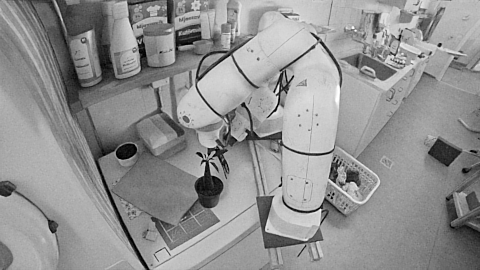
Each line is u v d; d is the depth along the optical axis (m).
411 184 1.922
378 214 1.672
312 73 0.324
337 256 1.406
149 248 0.588
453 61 6.068
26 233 0.215
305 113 0.296
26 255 0.241
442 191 1.843
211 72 0.398
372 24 2.196
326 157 0.327
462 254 1.371
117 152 0.823
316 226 0.568
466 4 3.662
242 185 0.800
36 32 0.361
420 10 3.160
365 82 1.568
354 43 2.093
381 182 1.950
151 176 0.791
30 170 0.203
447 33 3.997
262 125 0.938
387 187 1.900
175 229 0.646
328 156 0.327
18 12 0.296
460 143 2.507
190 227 0.657
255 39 0.376
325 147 0.315
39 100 0.226
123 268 0.419
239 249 0.737
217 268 0.710
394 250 1.401
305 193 0.374
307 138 0.311
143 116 1.014
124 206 0.685
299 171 0.350
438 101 3.514
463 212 1.496
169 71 0.716
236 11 0.928
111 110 0.883
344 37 1.884
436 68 4.419
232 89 0.384
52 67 0.422
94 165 0.709
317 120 0.294
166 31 0.650
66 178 0.244
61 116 0.359
